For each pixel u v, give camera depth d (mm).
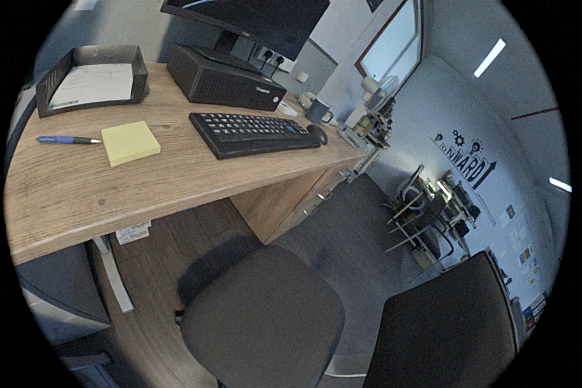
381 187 3350
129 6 199
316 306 494
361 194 2539
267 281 482
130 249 625
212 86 350
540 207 971
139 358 326
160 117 263
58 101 114
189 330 290
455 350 137
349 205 2085
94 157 141
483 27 536
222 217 1077
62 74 124
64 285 154
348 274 1284
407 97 2648
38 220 53
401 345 266
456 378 81
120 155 160
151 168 190
